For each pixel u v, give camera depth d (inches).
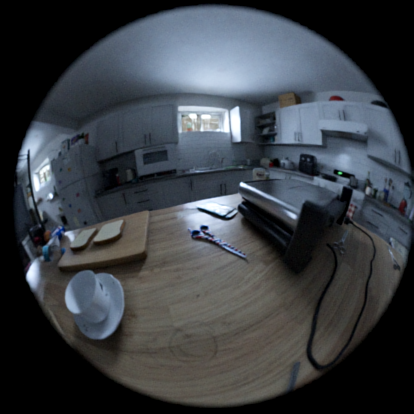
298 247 5.45
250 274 6.94
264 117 79.31
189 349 2.51
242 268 7.52
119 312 3.31
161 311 4.49
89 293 3.20
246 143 90.35
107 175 45.62
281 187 10.98
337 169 40.26
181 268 7.79
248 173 75.03
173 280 6.75
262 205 9.54
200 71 33.82
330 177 35.82
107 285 4.79
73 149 22.56
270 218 9.75
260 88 48.97
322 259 6.30
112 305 3.59
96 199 42.51
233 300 5.32
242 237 10.81
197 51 17.68
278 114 59.31
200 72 34.77
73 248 6.01
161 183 56.36
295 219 6.31
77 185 30.15
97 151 40.15
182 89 50.96
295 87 35.17
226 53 19.54
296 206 6.68
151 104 43.79
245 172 73.81
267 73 30.60
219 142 81.56
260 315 4.12
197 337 3.23
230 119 76.42
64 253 5.02
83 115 26.24
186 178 60.78
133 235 10.20
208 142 78.56
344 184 32.62
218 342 2.95
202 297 5.63
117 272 6.52
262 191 10.00
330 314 2.18
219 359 1.99
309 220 4.64
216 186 69.50
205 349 2.57
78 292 2.35
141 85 33.38
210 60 24.91
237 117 68.17
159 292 5.73
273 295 5.11
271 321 3.59
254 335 3.07
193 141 74.30
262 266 7.41
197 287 6.31
